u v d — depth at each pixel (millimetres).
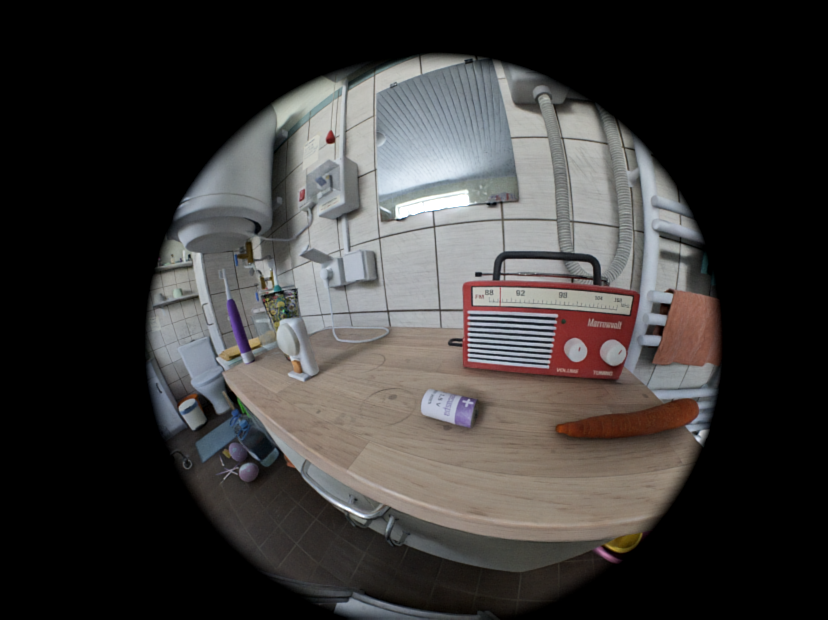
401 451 123
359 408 174
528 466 99
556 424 129
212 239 285
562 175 199
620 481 65
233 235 338
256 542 316
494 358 214
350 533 488
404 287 445
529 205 283
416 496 89
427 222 364
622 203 166
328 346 374
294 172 403
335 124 298
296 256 536
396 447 127
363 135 304
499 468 102
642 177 129
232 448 664
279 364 291
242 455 692
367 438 136
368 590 279
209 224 243
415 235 385
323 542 425
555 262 310
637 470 65
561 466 92
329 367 270
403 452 123
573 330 167
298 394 196
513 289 178
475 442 127
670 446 65
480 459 112
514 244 326
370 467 109
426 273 413
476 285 193
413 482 98
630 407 120
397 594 278
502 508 76
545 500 74
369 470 106
